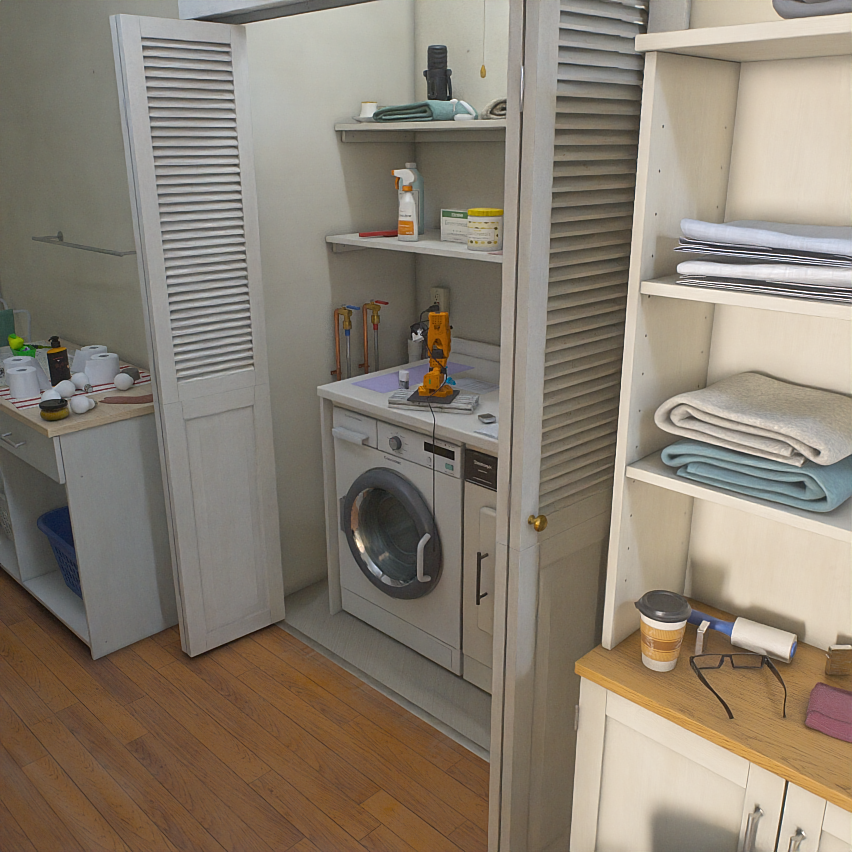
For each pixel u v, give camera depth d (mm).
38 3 3146
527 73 1354
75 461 2638
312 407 3125
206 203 2490
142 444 2792
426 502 2642
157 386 2550
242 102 2474
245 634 2957
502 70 2839
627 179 1584
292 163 2821
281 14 2255
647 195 1255
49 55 3181
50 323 3792
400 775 2320
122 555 2832
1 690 2689
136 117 2284
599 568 1833
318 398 3136
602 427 1725
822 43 1110
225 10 2321
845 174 1300
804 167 1340
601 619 1902
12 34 3369
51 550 3286
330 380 3159
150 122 2318
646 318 1335
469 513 2501
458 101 2762
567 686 1858
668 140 1263
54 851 2075
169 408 2556
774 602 1553
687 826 1403
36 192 3564
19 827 2149
